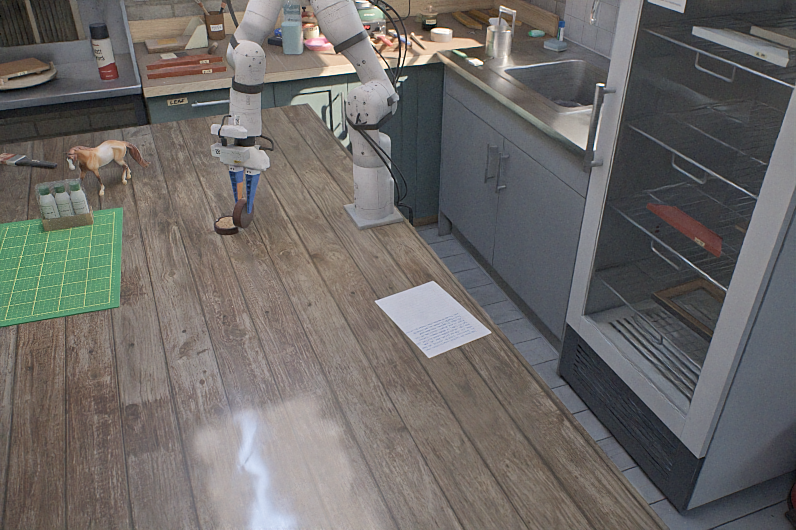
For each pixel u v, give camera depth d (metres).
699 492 1.989
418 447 1.120
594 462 1.094
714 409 1.788
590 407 2.368
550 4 3.132
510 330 2.787
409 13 3.392
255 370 1.274
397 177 3.219
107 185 1.905
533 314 2.782
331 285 1.502
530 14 3.261
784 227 1.489
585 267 2.217
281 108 2.398
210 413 1.183
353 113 1.584
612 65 1.896
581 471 1.079
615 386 2.200
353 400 1.209
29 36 2.725
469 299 1.459
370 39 2.965
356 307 1.436
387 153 1.643
